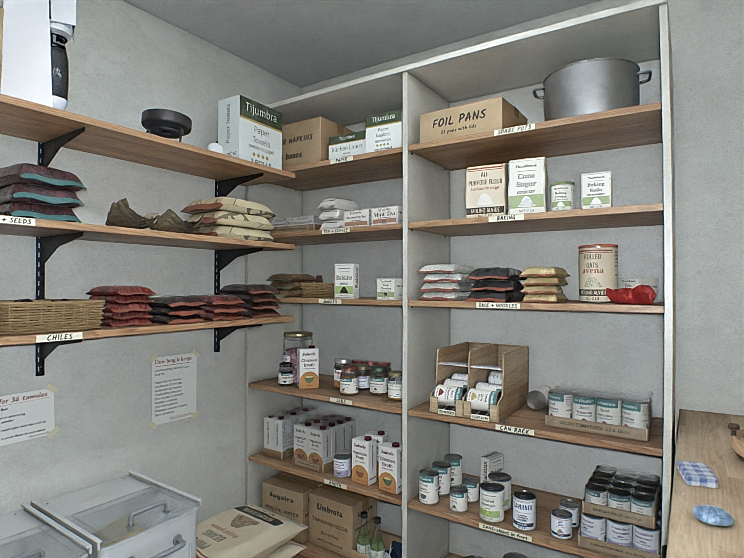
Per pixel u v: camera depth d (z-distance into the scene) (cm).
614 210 146.5
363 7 191.6
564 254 192.4
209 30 208.6
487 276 172.9
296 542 226.5
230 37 214.8
